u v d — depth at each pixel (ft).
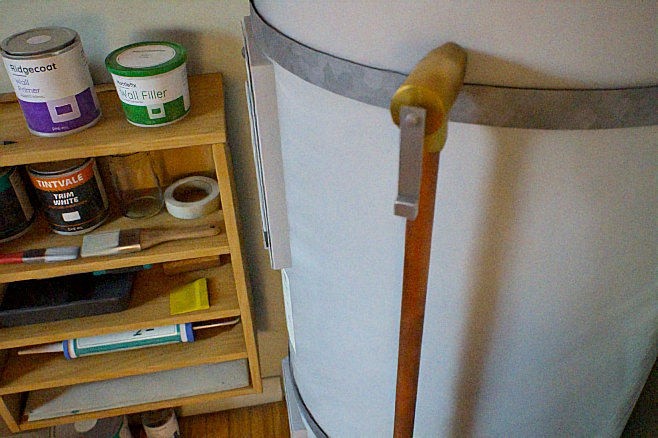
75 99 2.798
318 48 1.669
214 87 3.240
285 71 1.866
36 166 3.205
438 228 1.763
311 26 1.650
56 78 2.698
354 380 2.424
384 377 2.287
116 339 3.732
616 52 1.372
